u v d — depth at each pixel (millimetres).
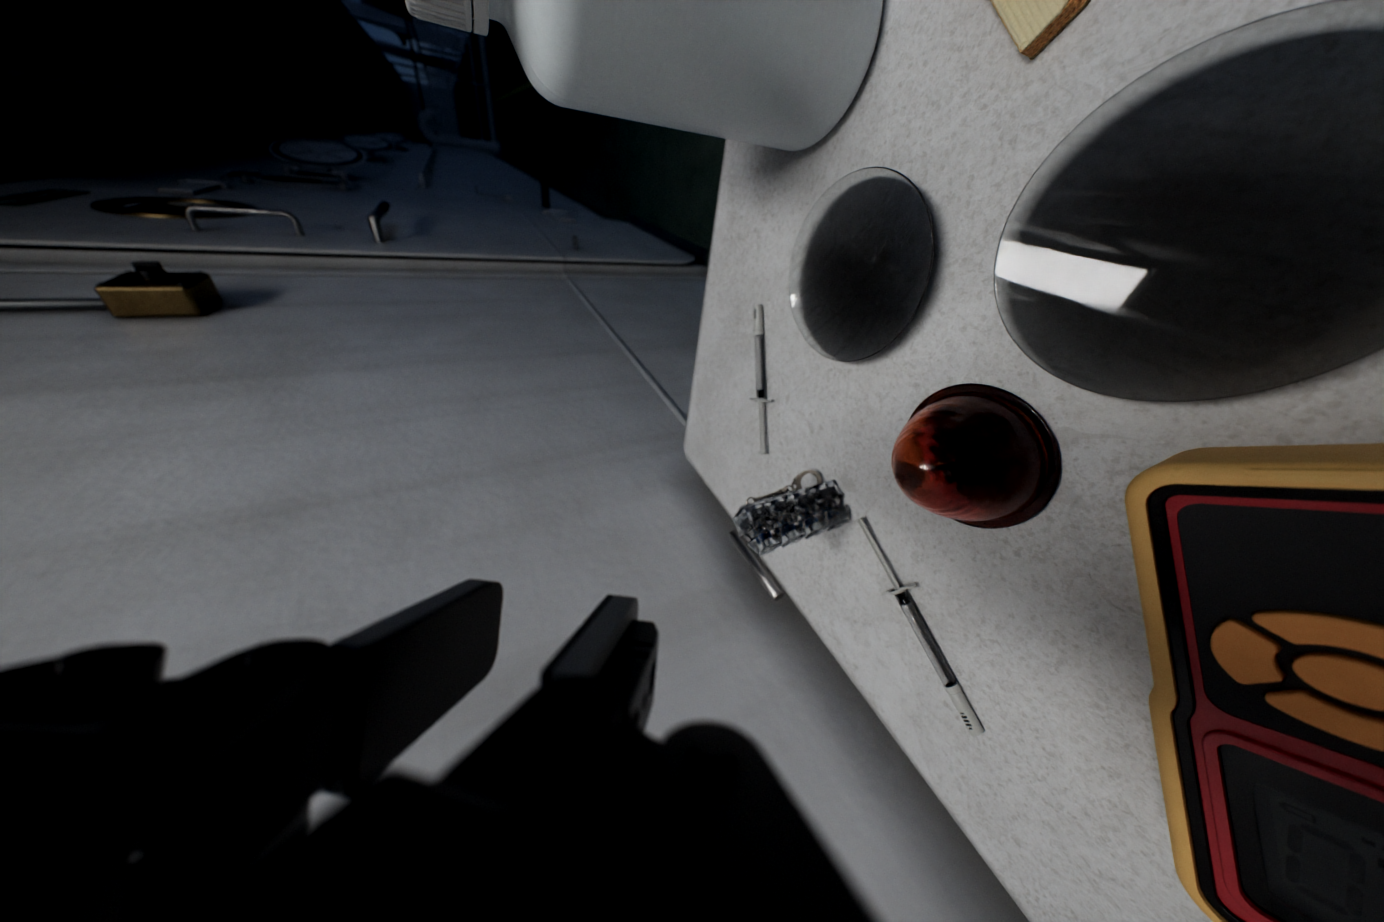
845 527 277
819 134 232
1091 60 140
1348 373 107
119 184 1324
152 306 693
